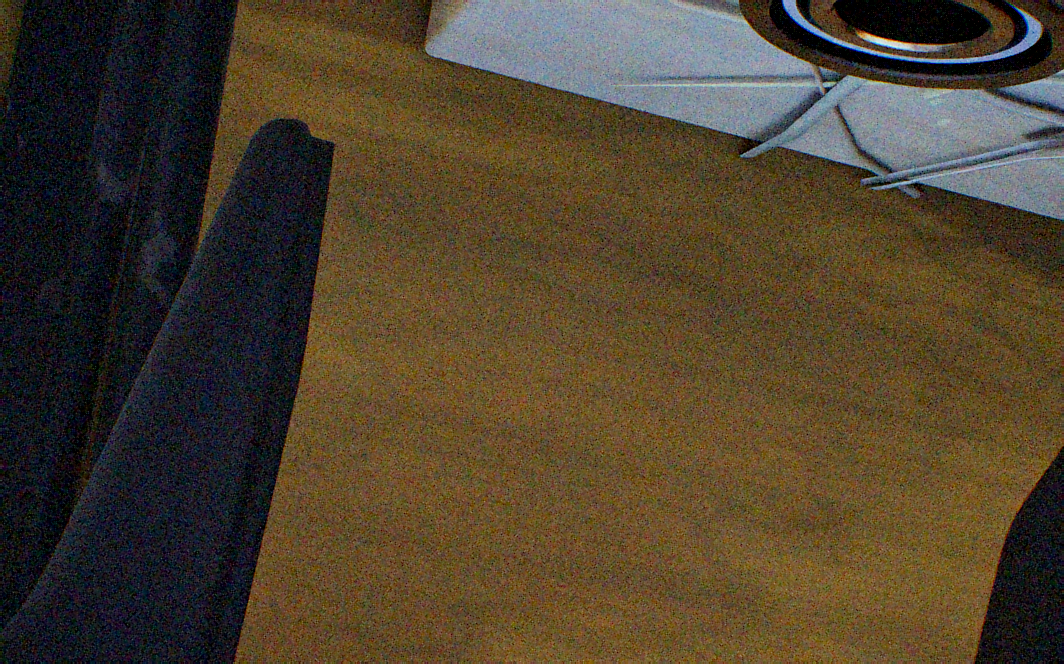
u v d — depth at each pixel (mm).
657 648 515
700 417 525
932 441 538
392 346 510
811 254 537
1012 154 508
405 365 510
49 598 94
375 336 509
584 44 498
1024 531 129
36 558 394
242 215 110
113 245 411
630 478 519
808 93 503
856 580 528
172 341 104
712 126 531
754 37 480
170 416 102
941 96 493
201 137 342
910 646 529
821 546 528
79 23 499
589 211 525
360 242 511
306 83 513
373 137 515
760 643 521
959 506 537
